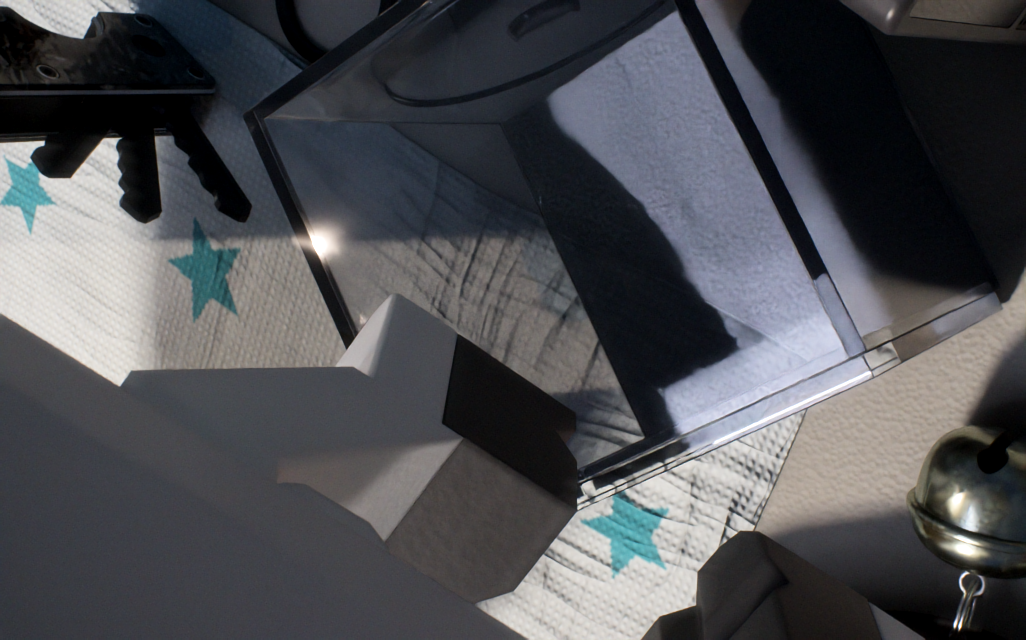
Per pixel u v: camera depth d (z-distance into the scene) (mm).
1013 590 263
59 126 303
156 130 335
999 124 255
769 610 93
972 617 258
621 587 303
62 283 379
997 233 257
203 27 343
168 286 360
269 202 339
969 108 257
